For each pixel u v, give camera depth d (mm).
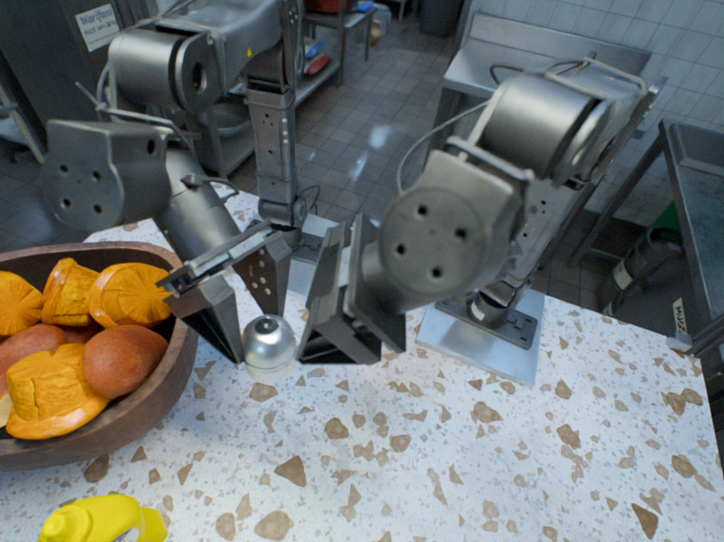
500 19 1725
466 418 649
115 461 561
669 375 737
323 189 2281
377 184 2357
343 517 543
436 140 1735
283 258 392
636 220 2141
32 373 410
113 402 584
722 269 960
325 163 2444
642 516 578
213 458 575
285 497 552
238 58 385
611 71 377
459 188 191
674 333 771
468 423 644
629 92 340
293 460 584
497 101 252
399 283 209
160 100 323
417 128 2815
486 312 715
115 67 307
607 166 430
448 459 605
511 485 589
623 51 1643
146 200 289
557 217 509
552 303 823
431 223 199
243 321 728
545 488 590
